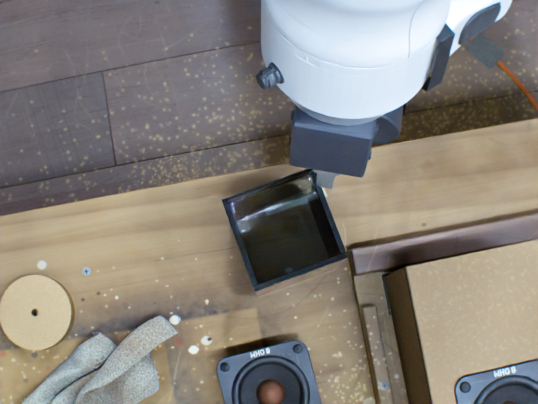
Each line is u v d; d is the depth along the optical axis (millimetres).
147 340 608
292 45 366
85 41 1596
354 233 650
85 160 1562
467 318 515
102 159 1562
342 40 349
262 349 599
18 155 1566
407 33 350
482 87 1569
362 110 395
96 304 645
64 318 632
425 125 1560
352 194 654
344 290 643
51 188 1556
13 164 1564
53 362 639
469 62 1576
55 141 1568
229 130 1565
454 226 649
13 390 636
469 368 511
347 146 441
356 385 633
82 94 1581
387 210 652
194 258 649
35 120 1575
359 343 637
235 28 1594
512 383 510
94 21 1602
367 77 368
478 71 1574
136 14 1602
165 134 1566
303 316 641
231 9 1600
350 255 625
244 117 1568
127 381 607
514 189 652
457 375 510
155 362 638
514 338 513
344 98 386
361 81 371
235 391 593
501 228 616
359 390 632
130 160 1560
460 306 516
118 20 1601
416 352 537
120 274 648
